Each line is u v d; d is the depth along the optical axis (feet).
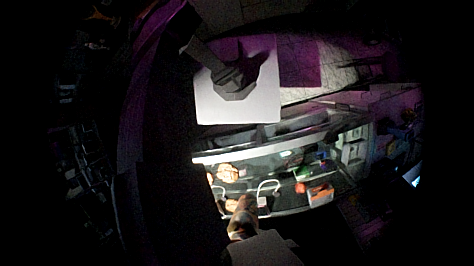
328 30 3.128
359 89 3.363
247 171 3.049
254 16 3.082
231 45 1.438
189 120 5.124
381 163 1.115
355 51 3.028
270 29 3.649
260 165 3.164
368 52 2.828
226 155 1.640
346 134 1.869
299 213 5.072
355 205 3.375
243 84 1.507
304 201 5.000
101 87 3.335
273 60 1.541
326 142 1.714
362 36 2.717
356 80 3.320
